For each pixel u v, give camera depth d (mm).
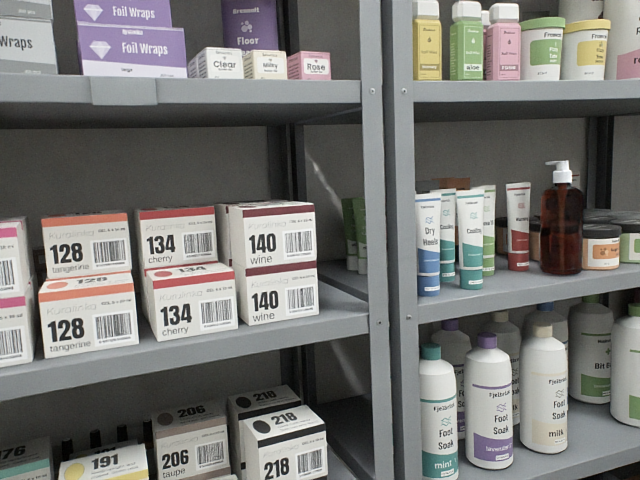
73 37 1062
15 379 668
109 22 783
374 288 837
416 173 1380
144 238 825
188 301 762
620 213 1277
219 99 722
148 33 713
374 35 792
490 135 1451
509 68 928
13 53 660
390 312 886
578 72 1006
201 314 771
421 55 864
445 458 972
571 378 1300
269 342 785
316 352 1328
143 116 858
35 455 823
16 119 839
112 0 782
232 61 750
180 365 741
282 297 820
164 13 808
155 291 743
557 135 1535
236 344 767
